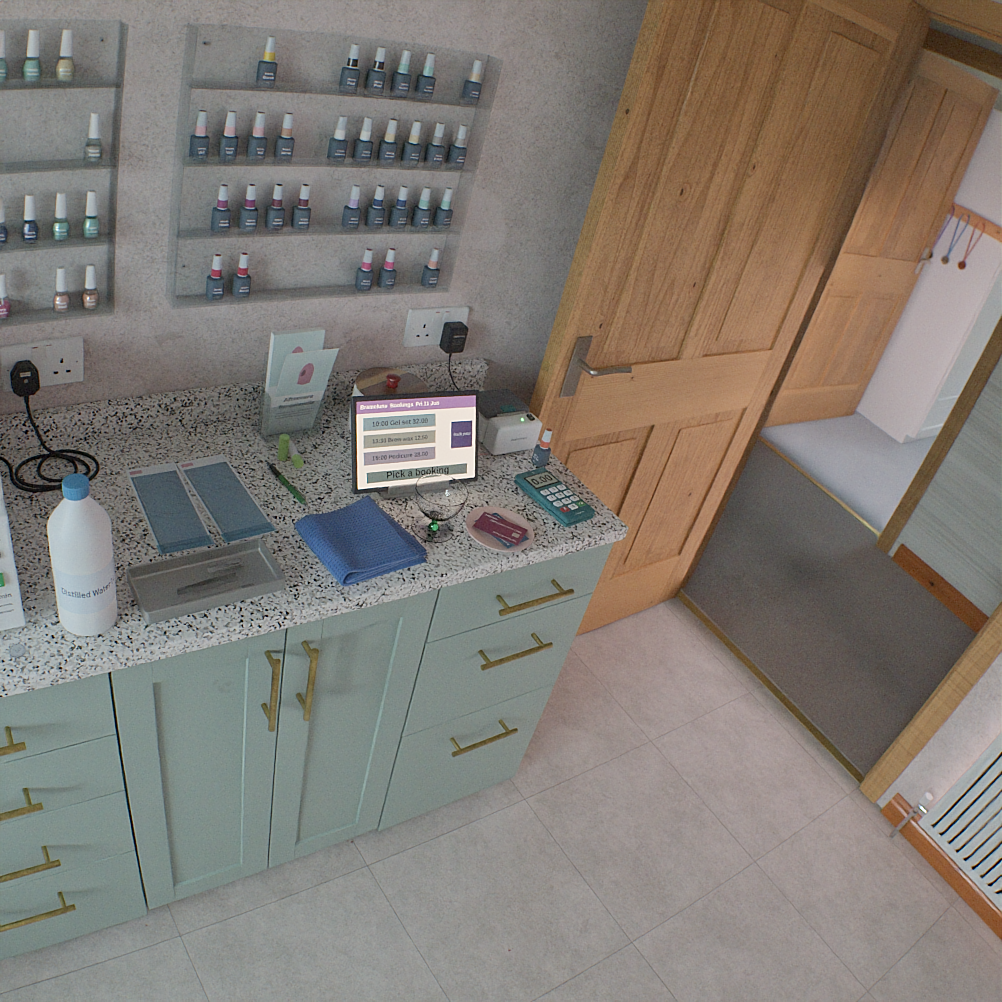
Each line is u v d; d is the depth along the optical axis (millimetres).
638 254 1702
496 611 1535
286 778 1501
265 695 1315
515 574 1494
